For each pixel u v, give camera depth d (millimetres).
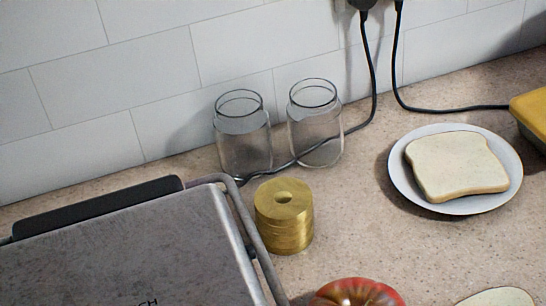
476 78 1038
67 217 775
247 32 886
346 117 1000
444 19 983
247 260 690
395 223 842
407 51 998
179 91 909
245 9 864
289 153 954
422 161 880
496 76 1037
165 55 867
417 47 999
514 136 936
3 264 708
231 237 708
